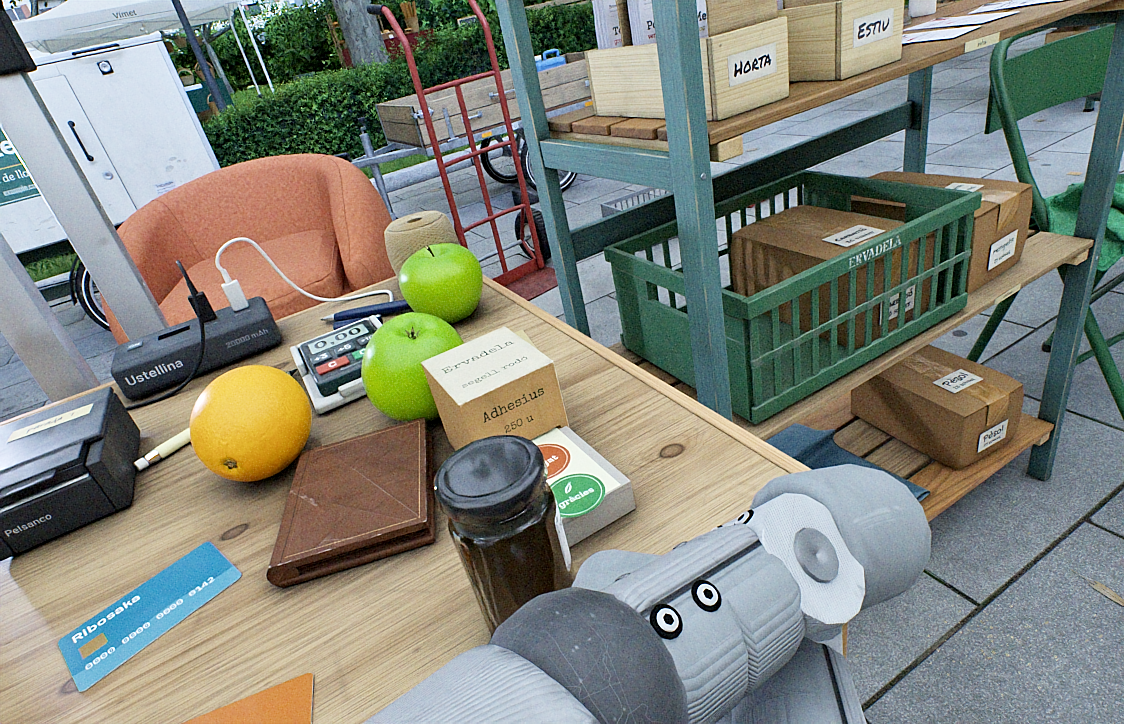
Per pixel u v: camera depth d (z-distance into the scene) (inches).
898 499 3.59
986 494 48.74
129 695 12.04
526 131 32.37
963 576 43.11
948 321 34.63
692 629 2.61
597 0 27.70
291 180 94.97
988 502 48.04
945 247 34.47
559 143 30.20
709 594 2.73
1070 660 37.02
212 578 14.38
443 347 17.16
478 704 2.08
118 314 28.40
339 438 18.62
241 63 1839.71
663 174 24.02
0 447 18.19
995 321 51.10
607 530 13.21
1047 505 46.71
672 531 12.81
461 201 167.81
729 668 2.62
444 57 223.68
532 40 230.74
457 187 183.87
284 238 89.15
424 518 13.67
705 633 2.62
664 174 23.97
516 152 100.52
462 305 23.33
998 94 43.84
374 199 85.82
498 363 15.03
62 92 100.04
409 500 14.32
